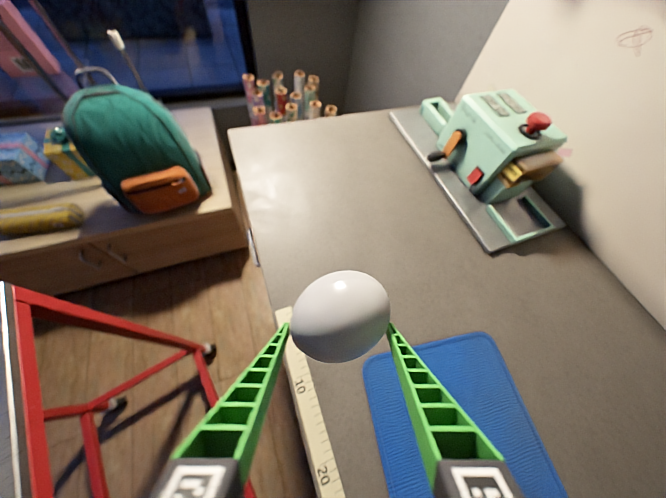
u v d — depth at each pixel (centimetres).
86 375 103.2
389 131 63.5
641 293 46.3
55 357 104.9
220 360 111.6
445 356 37.6
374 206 50.7
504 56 57.9
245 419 11.4
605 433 35.3
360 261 44.1
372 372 35.4
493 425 33.9
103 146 67.0
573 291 46.4
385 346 37.6
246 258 137.0
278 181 51.0
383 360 36.3
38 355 104.6
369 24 108.5
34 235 82.4
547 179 56.1
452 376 36.4
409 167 57.7
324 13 110.5
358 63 125.4
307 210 48.2
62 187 92.5
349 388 34.3
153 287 123.6
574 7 44.9
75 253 91.7
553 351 40.3
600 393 37.9
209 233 109.8
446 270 45.3
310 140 58.2
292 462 97.4
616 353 41.4
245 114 136.7
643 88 39.9
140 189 76.6
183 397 103.4
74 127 62.4
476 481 8.3
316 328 15.5
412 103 95.8
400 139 62.4
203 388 105.7
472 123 49.3
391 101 107.9
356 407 33.3
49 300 40.6
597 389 38.1
